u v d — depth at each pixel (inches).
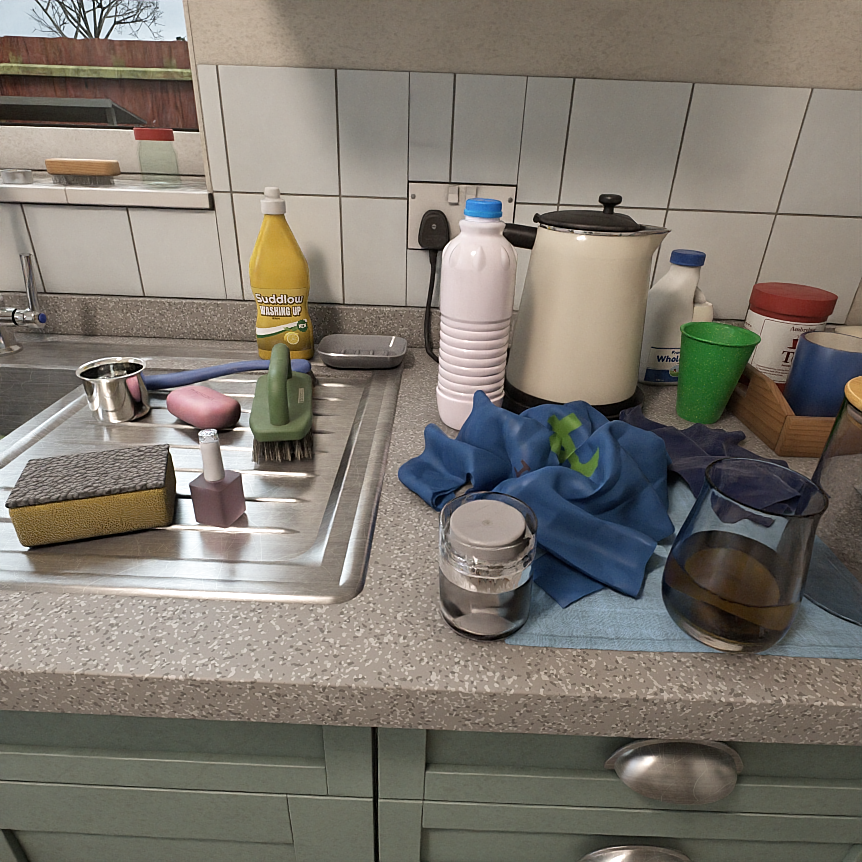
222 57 28.54
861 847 18.92
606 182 30.65
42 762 17.60
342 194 31.23
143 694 13.62
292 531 18.55
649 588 16.51
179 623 14.79
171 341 34.31
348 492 20.32
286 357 23.48
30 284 29.66
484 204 21.08
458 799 17.99
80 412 25.79
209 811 18.61
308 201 31.42
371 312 33.75
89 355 31.51
